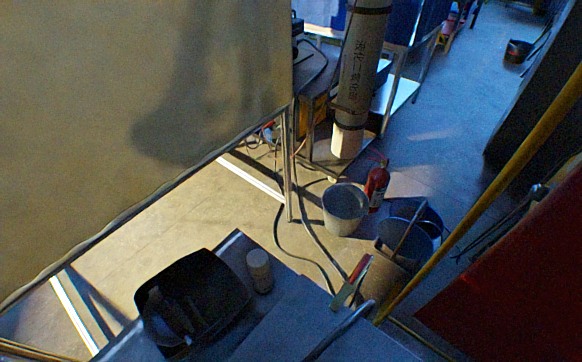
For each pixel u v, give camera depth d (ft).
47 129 1.596
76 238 2.092
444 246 2.167
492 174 6.484
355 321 2.003
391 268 4.969
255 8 2.391
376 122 8.097
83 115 1.727
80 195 1.953
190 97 2.335
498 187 1.567
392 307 3.395
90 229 2.132
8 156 1.481
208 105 2.507
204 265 2.753
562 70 4.788
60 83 1.539
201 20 2.032
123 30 1.662
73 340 4.254
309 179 6.591
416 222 4.447
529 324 2.084
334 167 6.332
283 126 3.880
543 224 1.543
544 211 1.498
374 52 4.548
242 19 2.324
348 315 2.089
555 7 13.856
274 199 6.205
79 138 1.781
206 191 6.449
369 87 5.080
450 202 5.951
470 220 1.843
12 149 1.478
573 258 1.520
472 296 2.356
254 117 3.099
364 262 2.263
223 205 6.140
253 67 2.722
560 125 5.340
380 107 7.297
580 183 1.284
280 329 2.039
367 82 4.967
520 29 13.898
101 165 1.995
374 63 4.722
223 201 6.220
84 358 4.069
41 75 1.447
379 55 4.685
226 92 2.602
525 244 1.704
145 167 2.303
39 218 1.801
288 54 3.028
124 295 4.782
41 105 1.517
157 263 5.207
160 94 2.089
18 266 1.795
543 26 14.401
